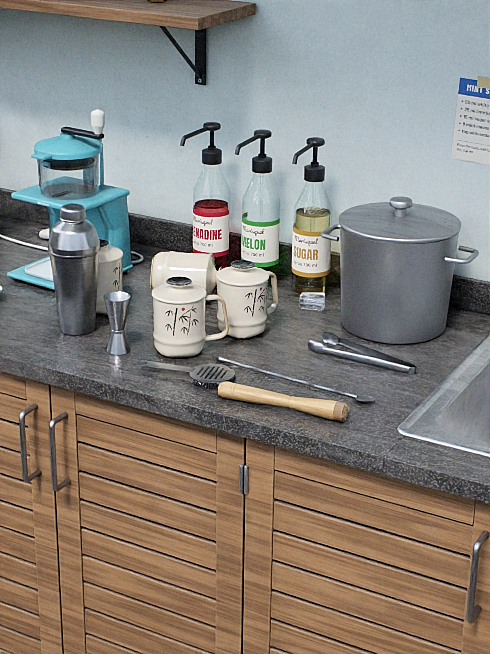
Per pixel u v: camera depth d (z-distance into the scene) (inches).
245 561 81.56
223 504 80.85
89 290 87.05
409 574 75.83
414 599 76.25
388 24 90.00
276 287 90.03
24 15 105.15
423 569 75.19
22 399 86.69
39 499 88.93
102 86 103.73
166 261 92.98
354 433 75.39
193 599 85.15
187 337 84.00
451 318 92.16
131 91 102.52
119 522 86.10
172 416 79.42
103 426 83.86
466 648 75.40
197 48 97.80
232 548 81.73
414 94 90.81
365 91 92.58
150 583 86.62
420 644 77.16
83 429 84.83
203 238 97.81
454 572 74.19
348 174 95.52
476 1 86.39
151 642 88.50
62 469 86.83
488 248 92.02
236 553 81.71
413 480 72.29
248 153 99.14
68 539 88.86
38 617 93.46
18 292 95.58
